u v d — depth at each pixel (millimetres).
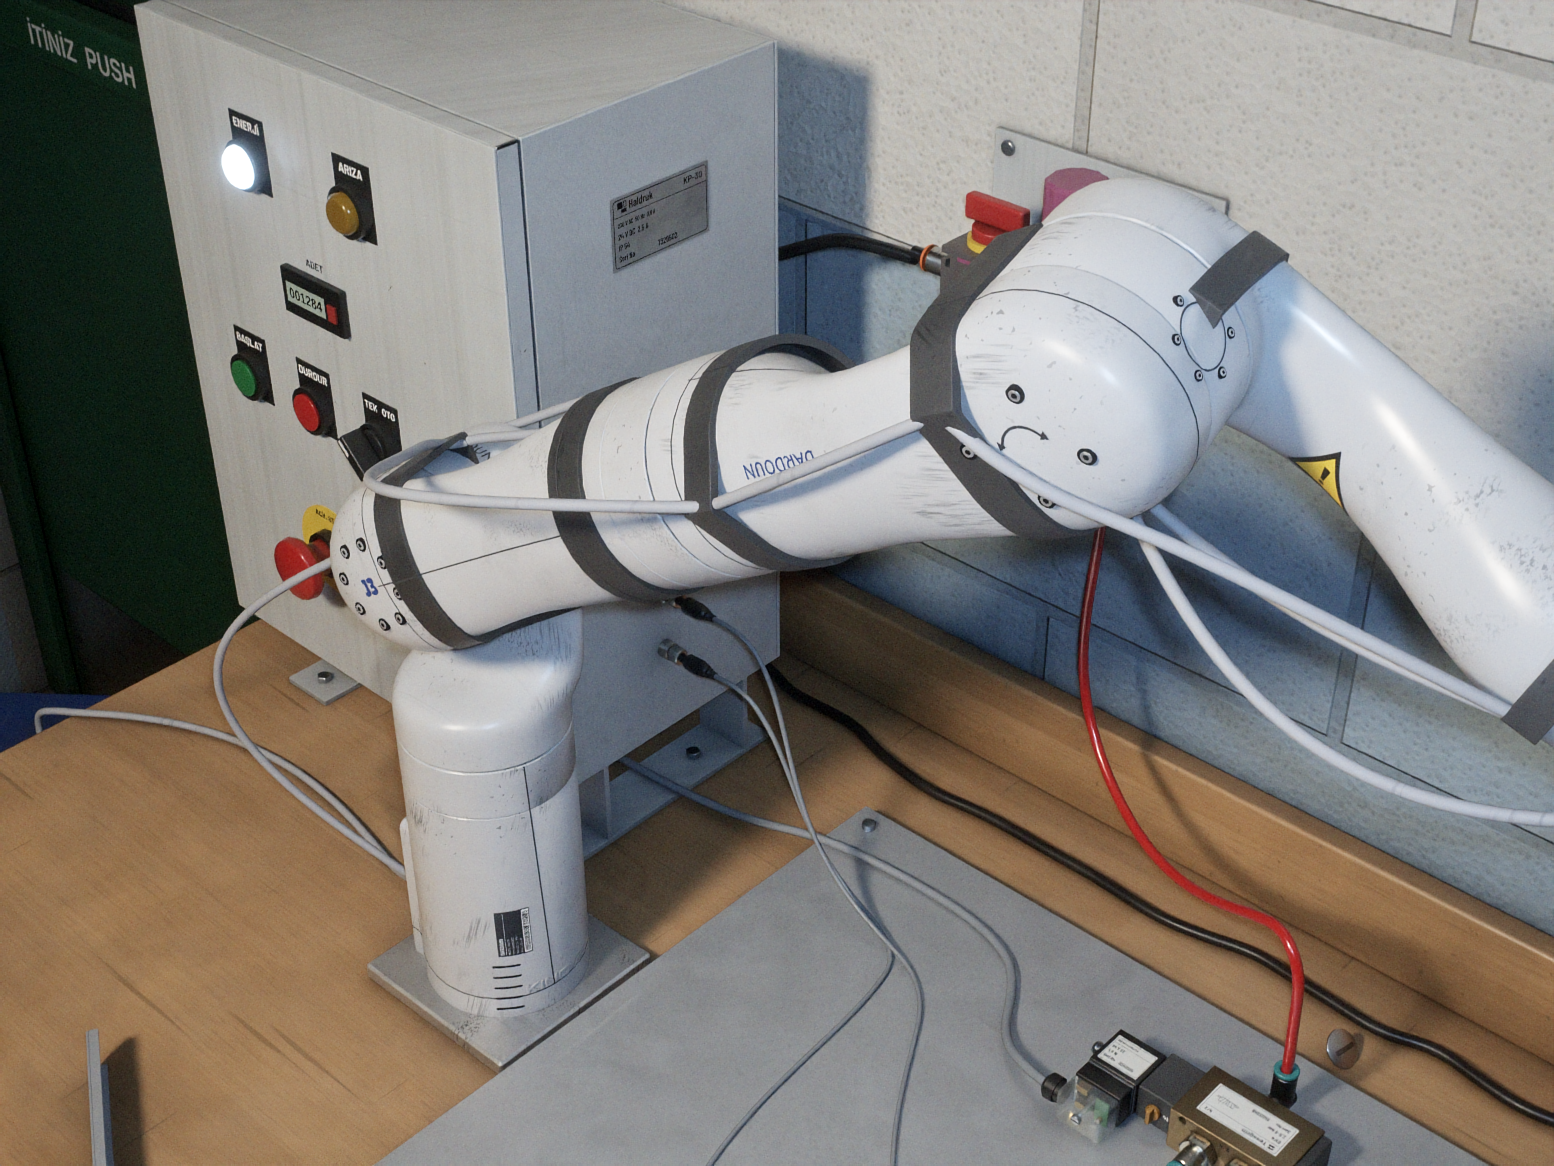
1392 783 683
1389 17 979
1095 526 713
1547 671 666
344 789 1347
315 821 1321
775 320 1210
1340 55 1005
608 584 889
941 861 1269
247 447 1294
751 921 1227
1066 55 1114
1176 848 1278
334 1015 1184
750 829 1313
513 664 1073
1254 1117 1069
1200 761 1254
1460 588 684
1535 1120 1117
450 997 1171
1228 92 1056
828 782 1350
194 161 1196
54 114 2245
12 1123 1121
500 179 1012
